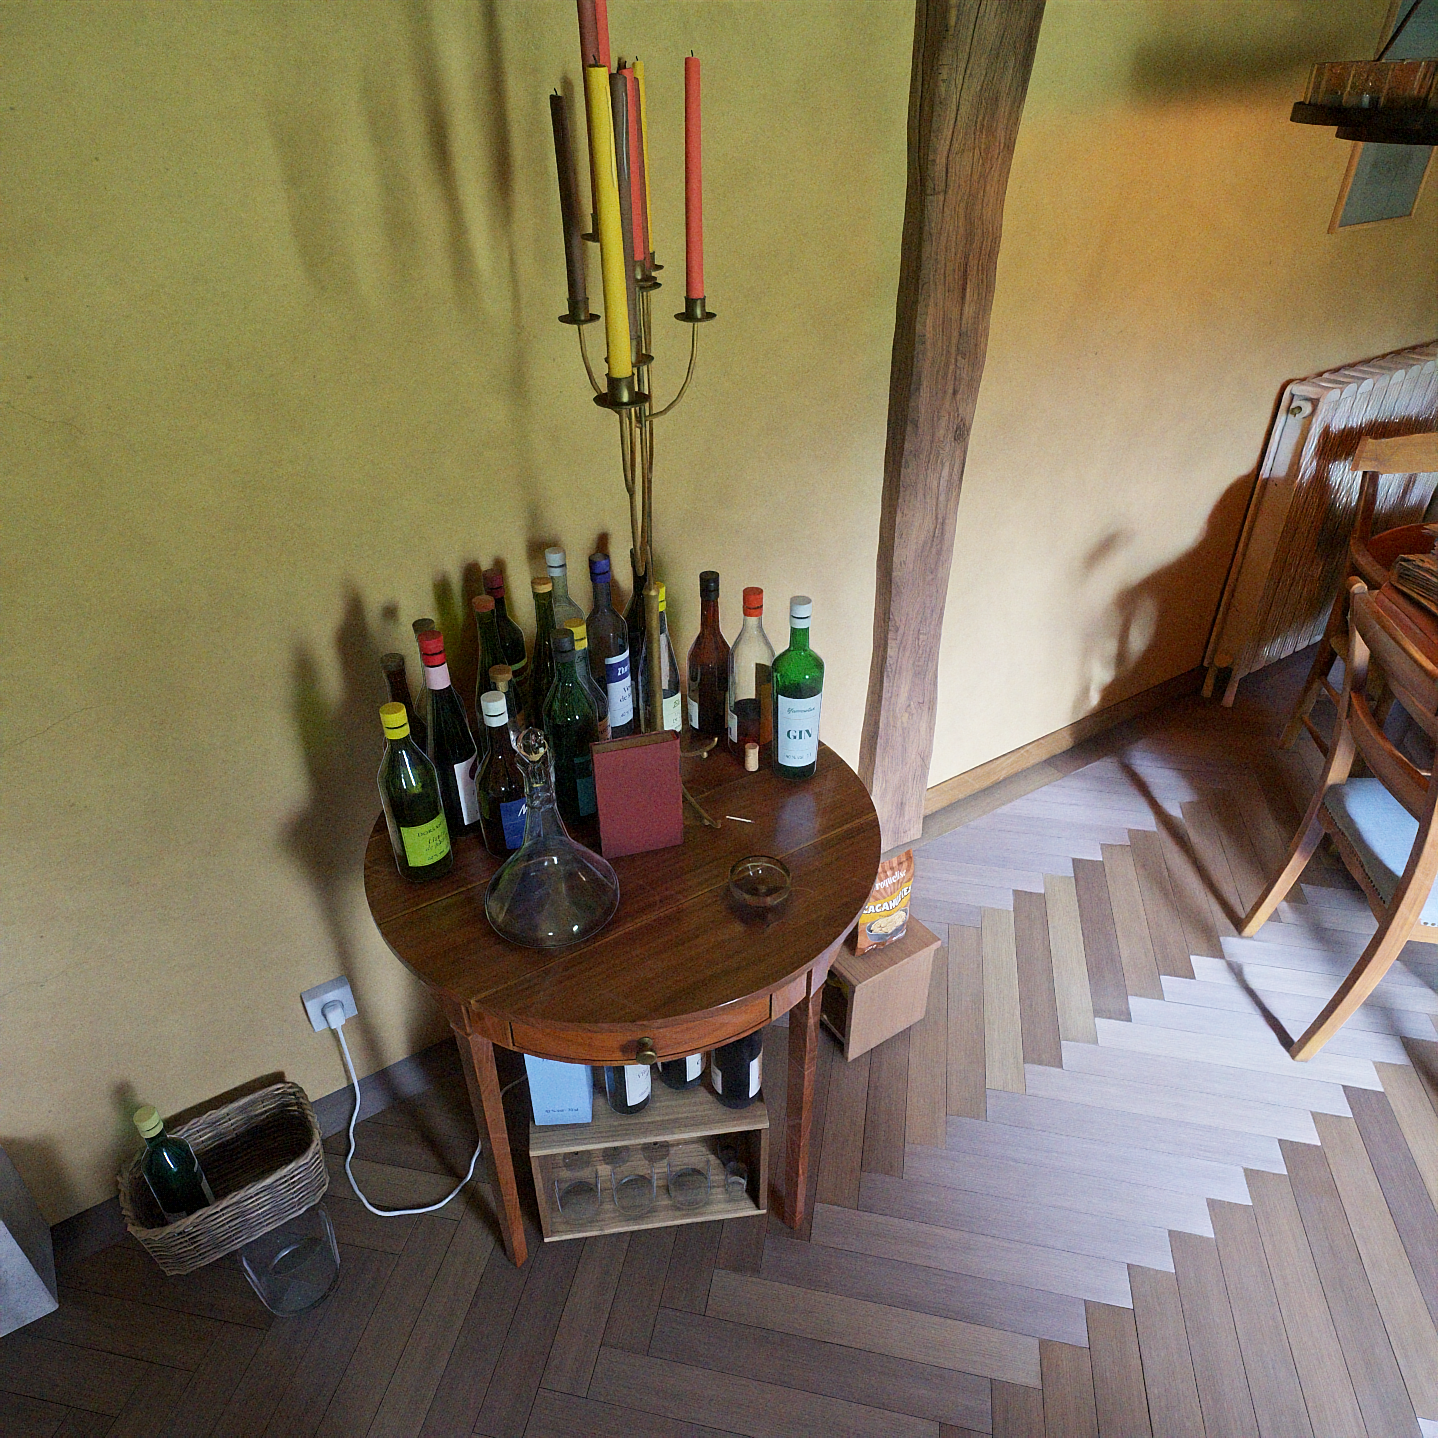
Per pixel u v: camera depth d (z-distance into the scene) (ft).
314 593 5.168
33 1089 5.571
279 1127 6.407
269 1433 5.108
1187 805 9.261
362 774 5.798
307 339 4.622
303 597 5.146
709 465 6.154
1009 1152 6.335
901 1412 5.138
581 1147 5.457
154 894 5.436
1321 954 7.709
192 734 5.154
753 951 4.447
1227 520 9.788
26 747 4.756
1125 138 6.823
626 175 3.210
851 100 5.583
